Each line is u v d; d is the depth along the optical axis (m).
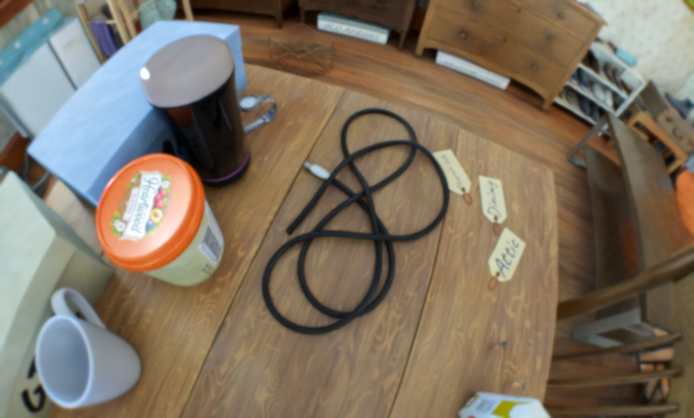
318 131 0.411
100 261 0.260
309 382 0.251
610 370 0.855
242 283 0.296
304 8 1.791
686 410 0.091
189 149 0.272
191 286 0.287
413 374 0.261
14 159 1.072
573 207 1.319
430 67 1.790
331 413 0.237
